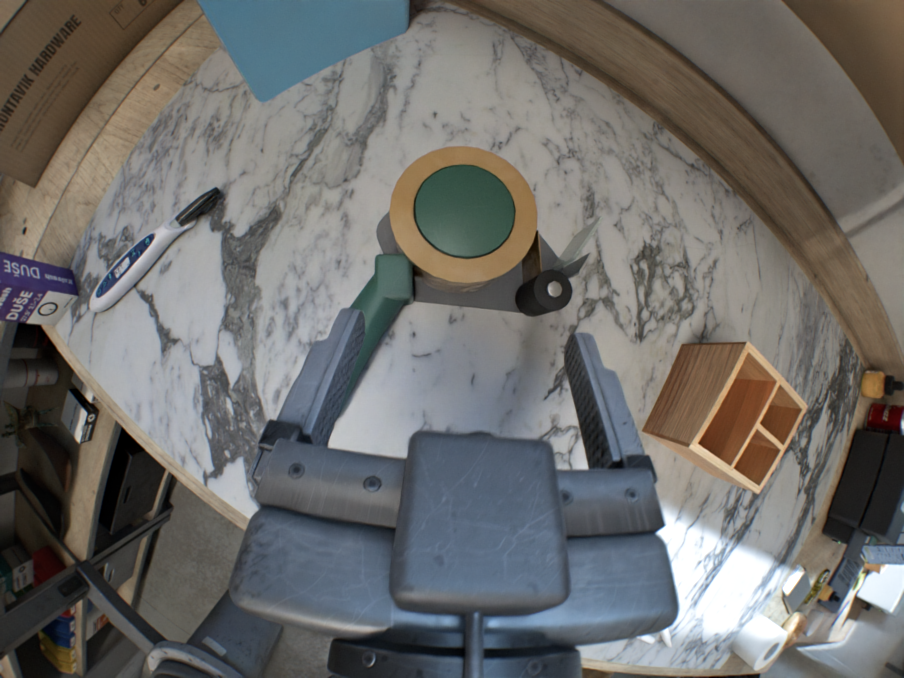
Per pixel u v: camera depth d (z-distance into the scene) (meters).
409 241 0.242
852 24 0.053
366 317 0.244
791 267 0.343
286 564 0.061
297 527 0.069
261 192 0.284
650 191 0.322
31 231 0.246
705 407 0.240
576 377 0.151
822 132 0.205
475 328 0.296
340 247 0.288
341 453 0.087
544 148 0.312
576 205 0.311
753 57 0.201
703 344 0.280
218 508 0.264
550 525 0.056
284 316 0.281
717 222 0.330
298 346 0.281
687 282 0.320
